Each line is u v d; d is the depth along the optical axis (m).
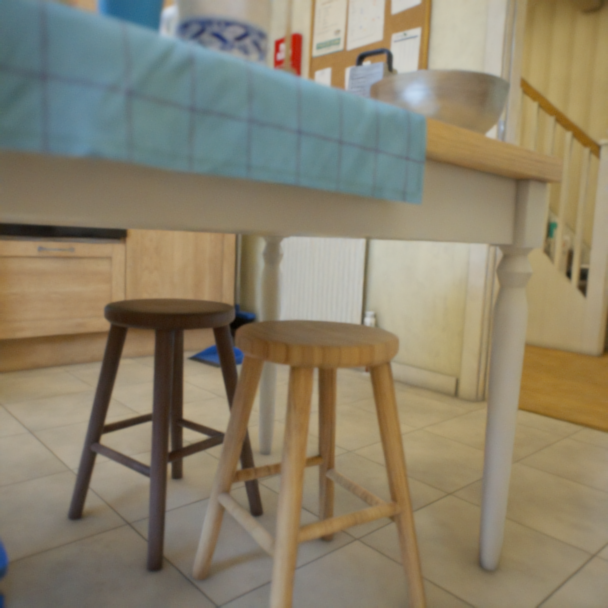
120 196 0.475
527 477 1.445
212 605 0.890
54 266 2.302
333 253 2.607
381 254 2.459
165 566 0.989
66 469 1.372
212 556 0.956
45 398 1.940
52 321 2.313
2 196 0.414
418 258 2.312
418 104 0.819
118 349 1.106
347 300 2.557
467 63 2.106
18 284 2.217
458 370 2.192
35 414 1.768
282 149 0.523
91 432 1.116
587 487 1.400
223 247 2.846
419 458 1.542
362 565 1.018
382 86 0.854
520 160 0.848
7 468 1.363
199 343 2.885
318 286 2.699
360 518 0.817
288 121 0.525
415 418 1.897
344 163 0.582
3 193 0.414
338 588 0.948
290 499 0.750
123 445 1.543
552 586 0.980
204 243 2.773
